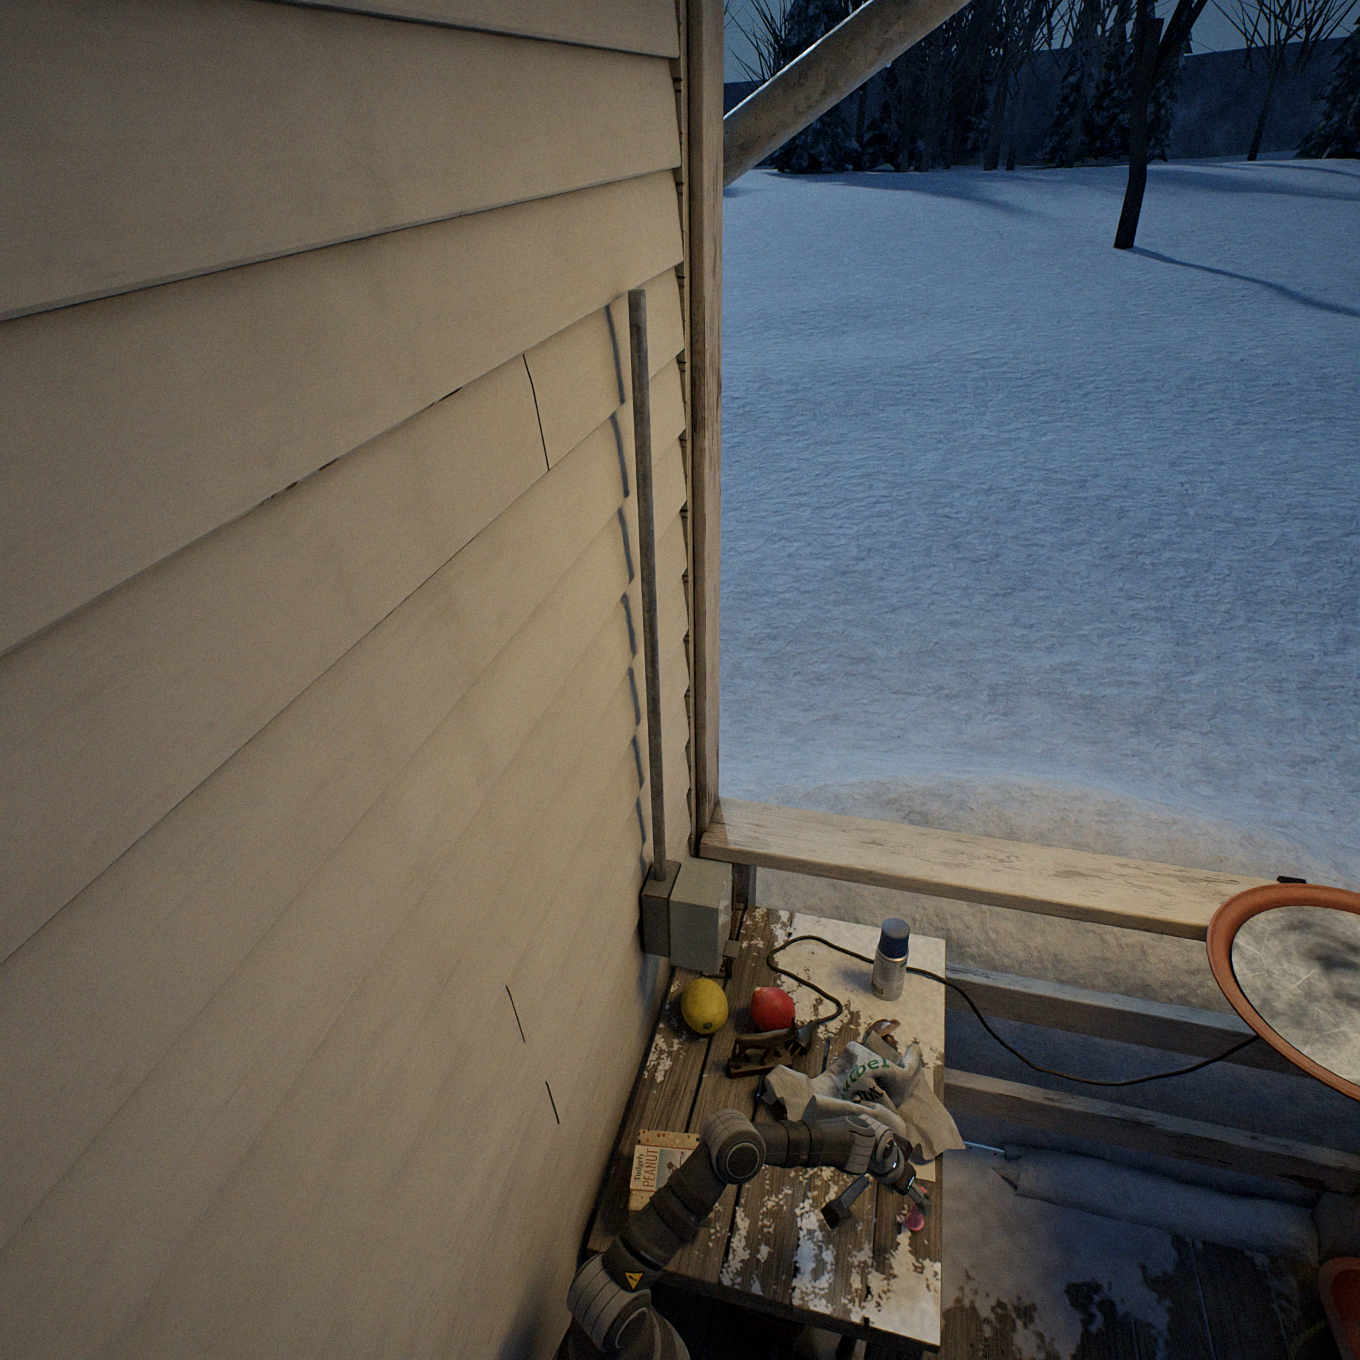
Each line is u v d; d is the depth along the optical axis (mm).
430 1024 711
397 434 572
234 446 424
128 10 352
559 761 913
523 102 672
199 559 423
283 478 457
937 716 2980
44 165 320
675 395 1184
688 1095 1374
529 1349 1069
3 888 336
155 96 363
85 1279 398
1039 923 2000
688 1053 1435
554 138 726
